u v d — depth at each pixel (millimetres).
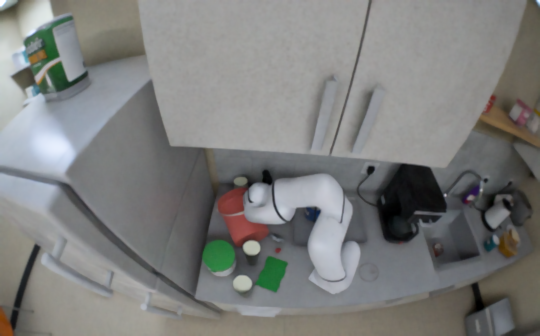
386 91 369
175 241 633
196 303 816
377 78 352
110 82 414
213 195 1136
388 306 1301
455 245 1050
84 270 518
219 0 261
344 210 486
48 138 257
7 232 925
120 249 344
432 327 1216
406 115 404
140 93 385
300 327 1333
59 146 242
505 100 582
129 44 564
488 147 801
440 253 953
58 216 192
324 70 352
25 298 923
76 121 292
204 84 380
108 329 1088
